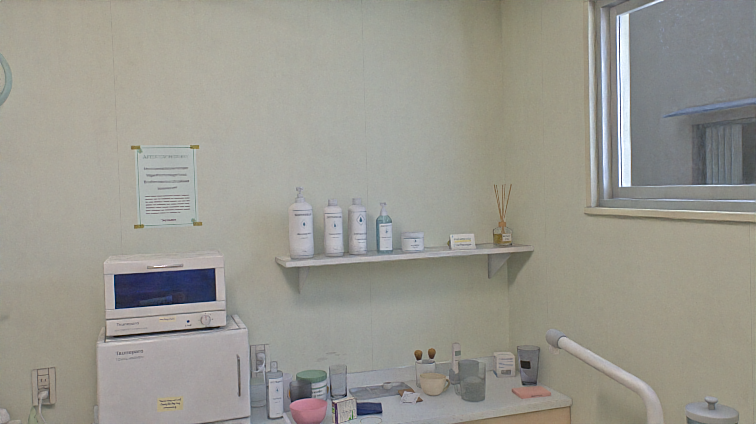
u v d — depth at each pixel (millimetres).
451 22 2788
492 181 2864
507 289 2897
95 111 2365
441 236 2794
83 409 2373
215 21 2487
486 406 2411
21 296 2304
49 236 2327
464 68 2811
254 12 2531
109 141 2381
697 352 1911
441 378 2593
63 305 2345
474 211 2840
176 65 2447
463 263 2829
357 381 2674
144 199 2420
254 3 2531
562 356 2533
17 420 2189
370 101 2684
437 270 2791
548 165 2569
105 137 2376
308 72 2601
